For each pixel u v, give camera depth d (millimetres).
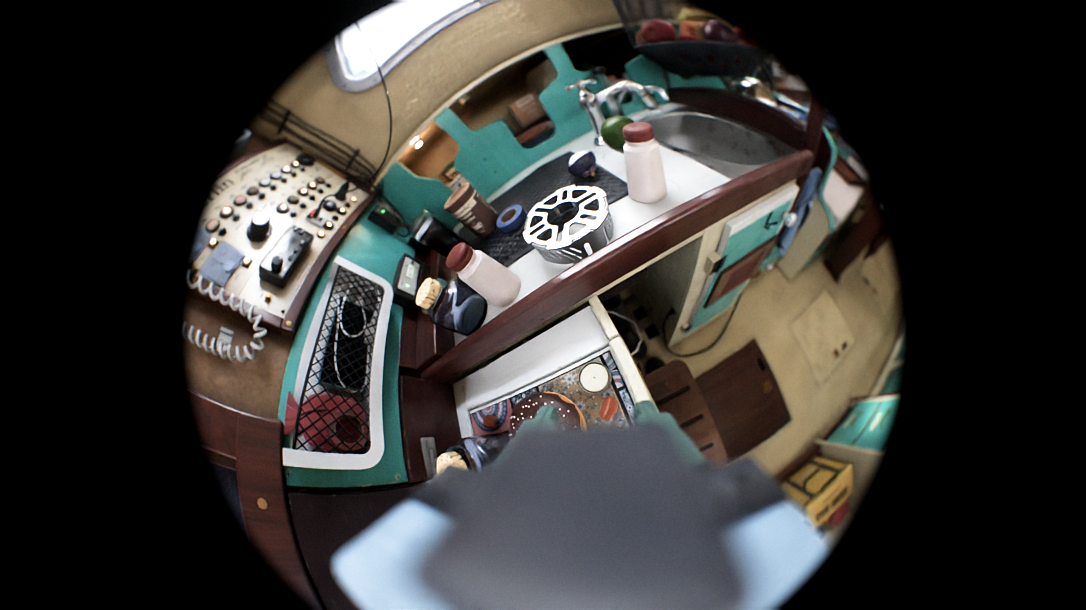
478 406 318
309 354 144
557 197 268
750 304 700
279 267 99
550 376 268
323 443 103
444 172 561
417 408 264
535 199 356
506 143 368
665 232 182
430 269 410
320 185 178
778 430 457
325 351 159
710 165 182
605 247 201
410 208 426
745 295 725
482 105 449
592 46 216
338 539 60
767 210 172
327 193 198
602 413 206
